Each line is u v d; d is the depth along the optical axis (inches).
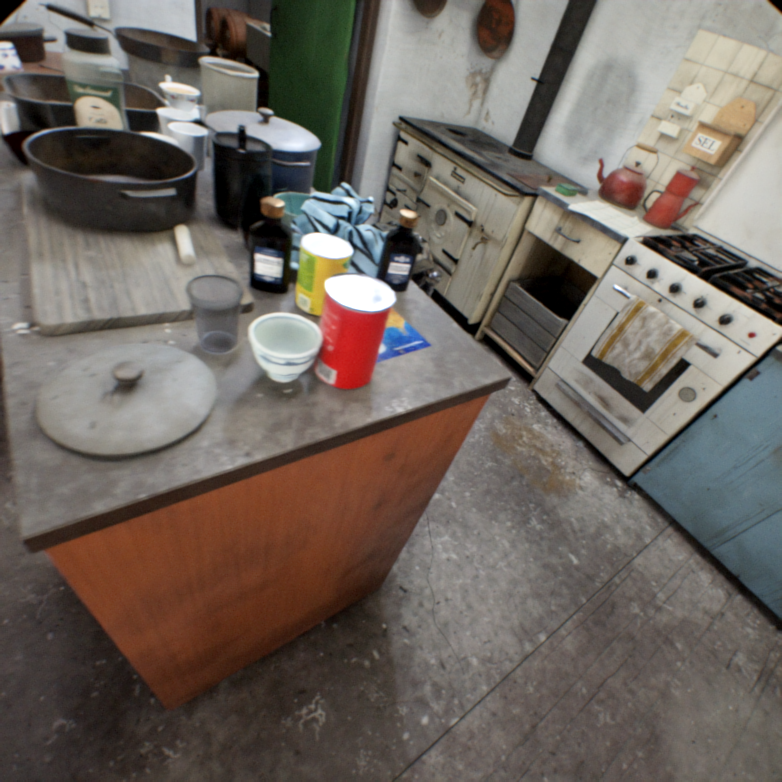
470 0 82.87
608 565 60.20
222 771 35.38
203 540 20.09
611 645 51.96
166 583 20.98
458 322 97.64
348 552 33.81
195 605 24.69
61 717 35.11
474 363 26.52
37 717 34.69
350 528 30.20
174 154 29.67
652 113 73.75
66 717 35.20
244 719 38.14
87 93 29.70
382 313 19.11
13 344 18.58
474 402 26.80
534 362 83.81
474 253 84.23
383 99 87.16
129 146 29.51
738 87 63.66
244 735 37.37
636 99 75.28
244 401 19.62
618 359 65.26
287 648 42.95
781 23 56.69
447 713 42.43
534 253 82.75
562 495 67.59
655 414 64.94
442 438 28.01
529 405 82.20
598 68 78.99
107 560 17.00
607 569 59.68
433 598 50.46
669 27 68.65
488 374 26.06
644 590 58.73
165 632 24.97
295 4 90.98
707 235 70.09
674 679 50.81
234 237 30.21
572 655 49.80
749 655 55.64
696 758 45.15
